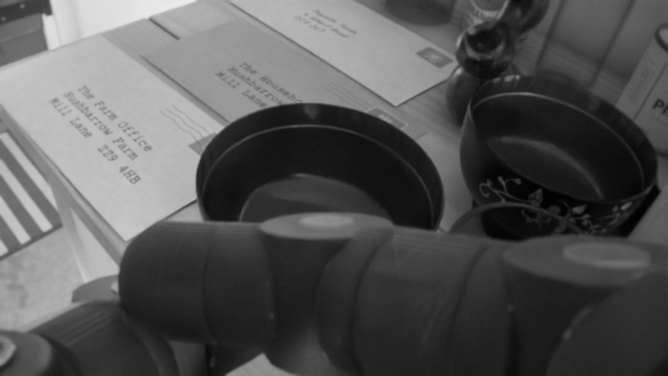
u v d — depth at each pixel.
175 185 0.336
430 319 0.060
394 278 0.065
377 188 0.304
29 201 1.318
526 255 0.058
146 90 0.402
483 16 0.479
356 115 0.290
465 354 0.057
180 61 0.435
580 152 0.350
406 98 0.431
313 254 0.074
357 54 0.469
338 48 0.473
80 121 0.369
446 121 0.418
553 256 0.057
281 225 0.083
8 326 1.078
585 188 0.340
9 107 0.375
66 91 0.393
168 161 0.350
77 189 0.328
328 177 0.313
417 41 0.500
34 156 0.366
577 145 0.351
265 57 0.450
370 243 0.072
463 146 0.309
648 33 0.484
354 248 0.072
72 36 1.560
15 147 1.451
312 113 0.293
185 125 0.378
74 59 0.424
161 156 0.353
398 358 0.064
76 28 1.554
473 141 0.293
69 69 0.413
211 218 0.266
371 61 0.464
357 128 0.295
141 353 0.079
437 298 0.061
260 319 0.078
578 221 0.271
